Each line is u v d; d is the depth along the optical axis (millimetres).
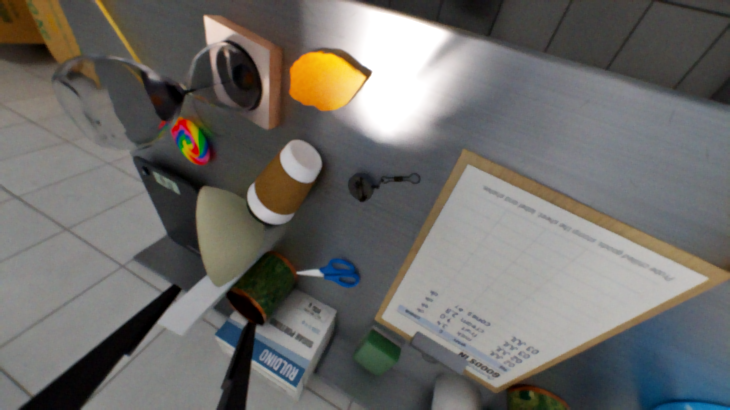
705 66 713
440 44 190
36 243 557
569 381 319
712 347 225
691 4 668
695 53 708
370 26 203
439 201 257
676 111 158
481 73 189
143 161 439
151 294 527
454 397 394
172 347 467
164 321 403
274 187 269
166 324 397
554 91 177
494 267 270
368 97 234
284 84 263
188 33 279
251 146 333
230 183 397
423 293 339
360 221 323
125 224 637
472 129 212
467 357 374
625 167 183
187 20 271
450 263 292
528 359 323
